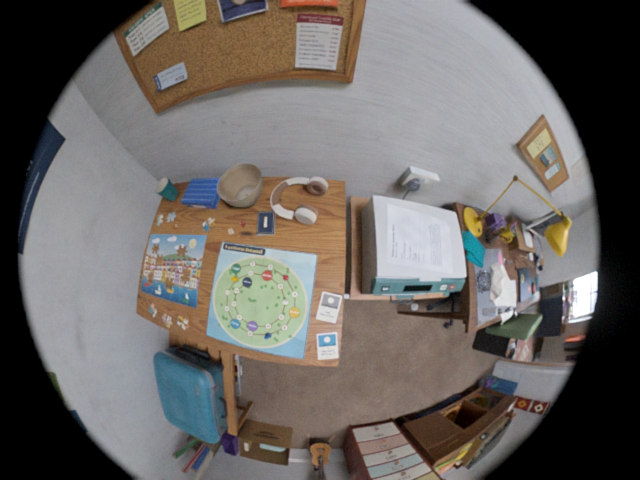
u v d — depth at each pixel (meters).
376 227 0.500
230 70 0.217
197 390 0.434
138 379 0.362
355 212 0.688
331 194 0.597
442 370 0.945
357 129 0.406
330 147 0.492
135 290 0.520
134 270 0.524
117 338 0.335
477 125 0.234
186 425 0.345
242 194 0.578
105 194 0.311
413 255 0.474
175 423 0.332
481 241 0.532
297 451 0.697
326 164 0.575
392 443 0.501
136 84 0.131
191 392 0.429
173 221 0.566
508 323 0.413
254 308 0.478
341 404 0.915
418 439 0.442
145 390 0.371
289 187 0.604
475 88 0.135
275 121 0.400
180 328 0.445
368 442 0.575
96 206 0.273
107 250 0.356
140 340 0.484
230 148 0.498
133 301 0.496
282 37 0.151
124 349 0.355
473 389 0.786
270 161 0.574
